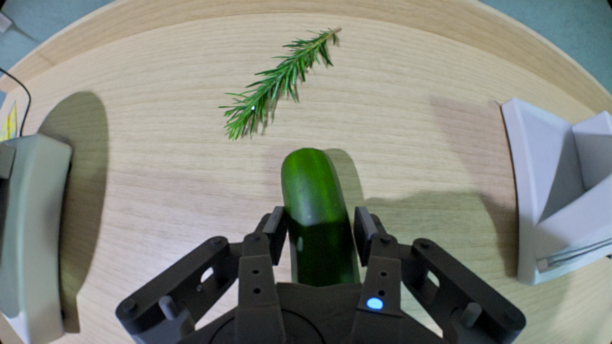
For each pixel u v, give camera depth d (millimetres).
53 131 183
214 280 88
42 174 121
